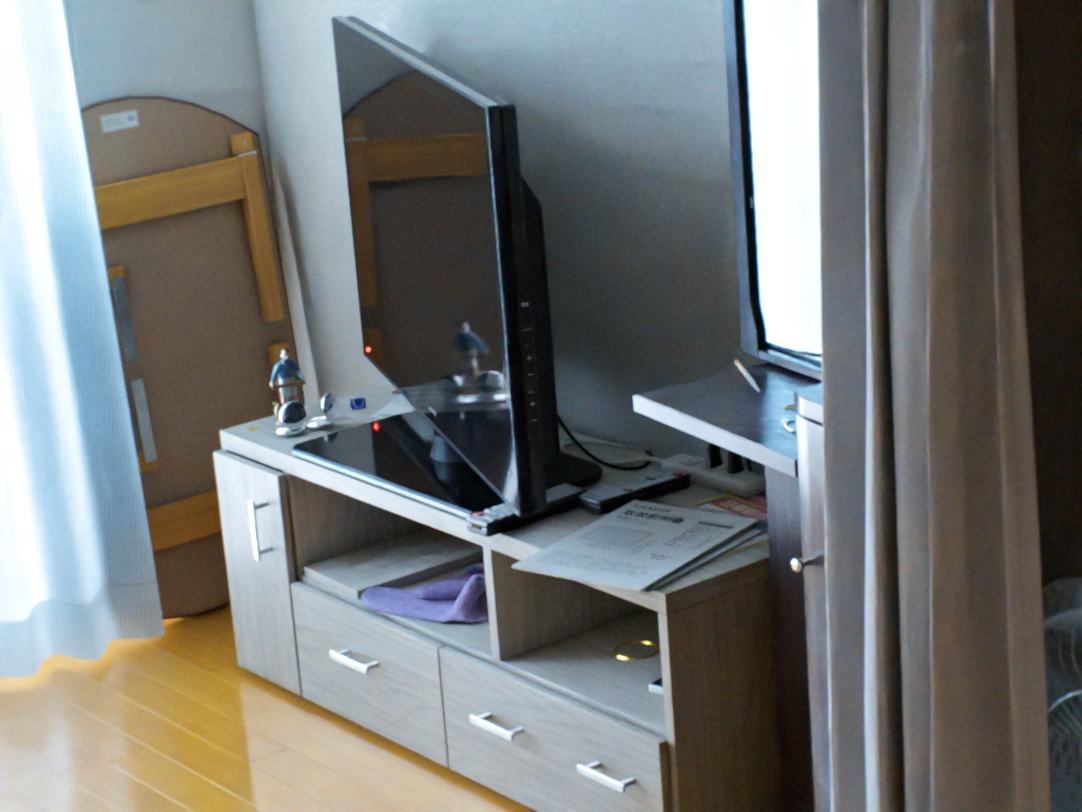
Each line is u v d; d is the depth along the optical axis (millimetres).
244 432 4463
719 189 3966
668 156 4040
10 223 4430
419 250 4104
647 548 3767
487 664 3999
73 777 4233
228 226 4845
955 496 2612
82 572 4596
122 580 4688
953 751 2678
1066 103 2903
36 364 4495
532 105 4274
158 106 4746
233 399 4873
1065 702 2810
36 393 4512
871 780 2743
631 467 4118
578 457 4198
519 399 3724
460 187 3804
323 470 4251
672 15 3957
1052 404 2980
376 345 4510
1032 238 2910
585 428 4366
